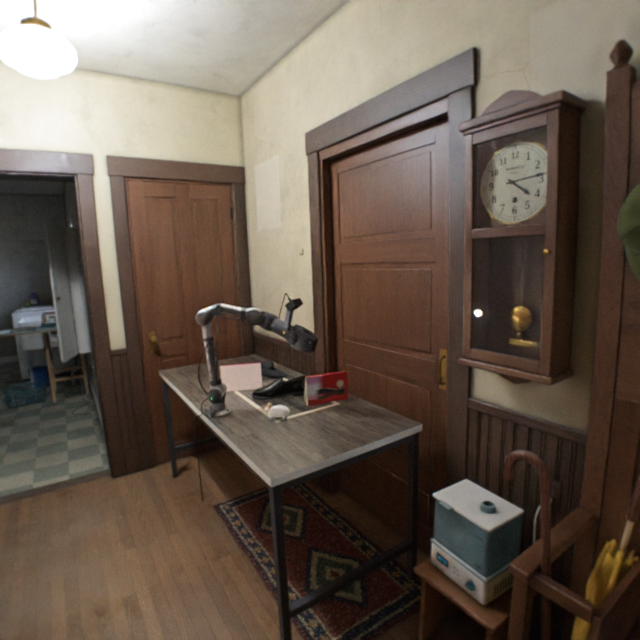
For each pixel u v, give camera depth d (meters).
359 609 1.634
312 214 2.300
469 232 1.321
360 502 2.368
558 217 1.086
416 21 1.547
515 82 1.255
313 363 2.494
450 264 1.543
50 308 5.367
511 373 1.244
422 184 1.712
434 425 1.810
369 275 2.072
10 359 6.268
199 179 2.851
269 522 2.235
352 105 1.930
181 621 1.594
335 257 2.296
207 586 1.783
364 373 2.201
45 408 4.162
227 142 2.953
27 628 1.535
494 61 1.304
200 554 1.993
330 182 2.252
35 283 6.374
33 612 1.617
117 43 2.116
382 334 2.041
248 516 2.293
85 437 3.425
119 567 1.900
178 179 2.773
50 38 1.510
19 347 5.129
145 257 2.728
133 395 2.760
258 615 1.623
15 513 2.327
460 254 1.499
